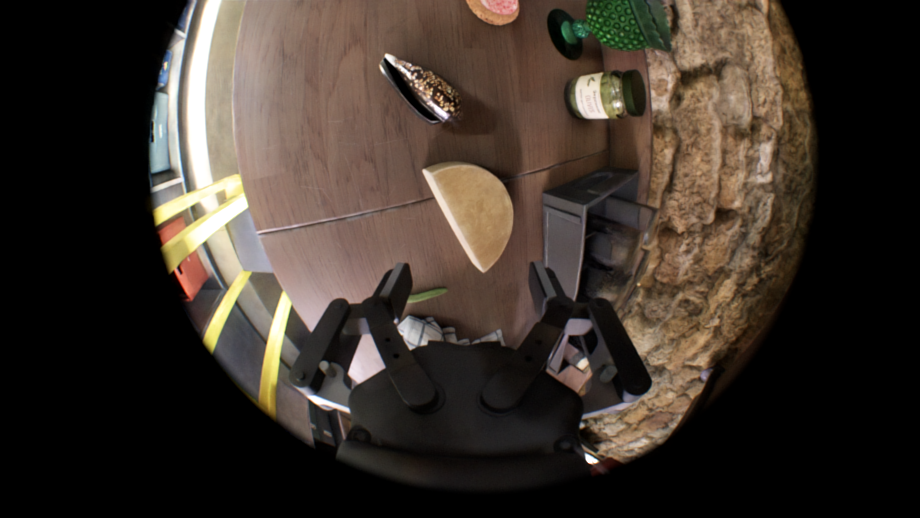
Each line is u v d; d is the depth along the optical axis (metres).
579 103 0.285
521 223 0.289
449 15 0.206
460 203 0.205
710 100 0.222
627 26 0.184
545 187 0.305
